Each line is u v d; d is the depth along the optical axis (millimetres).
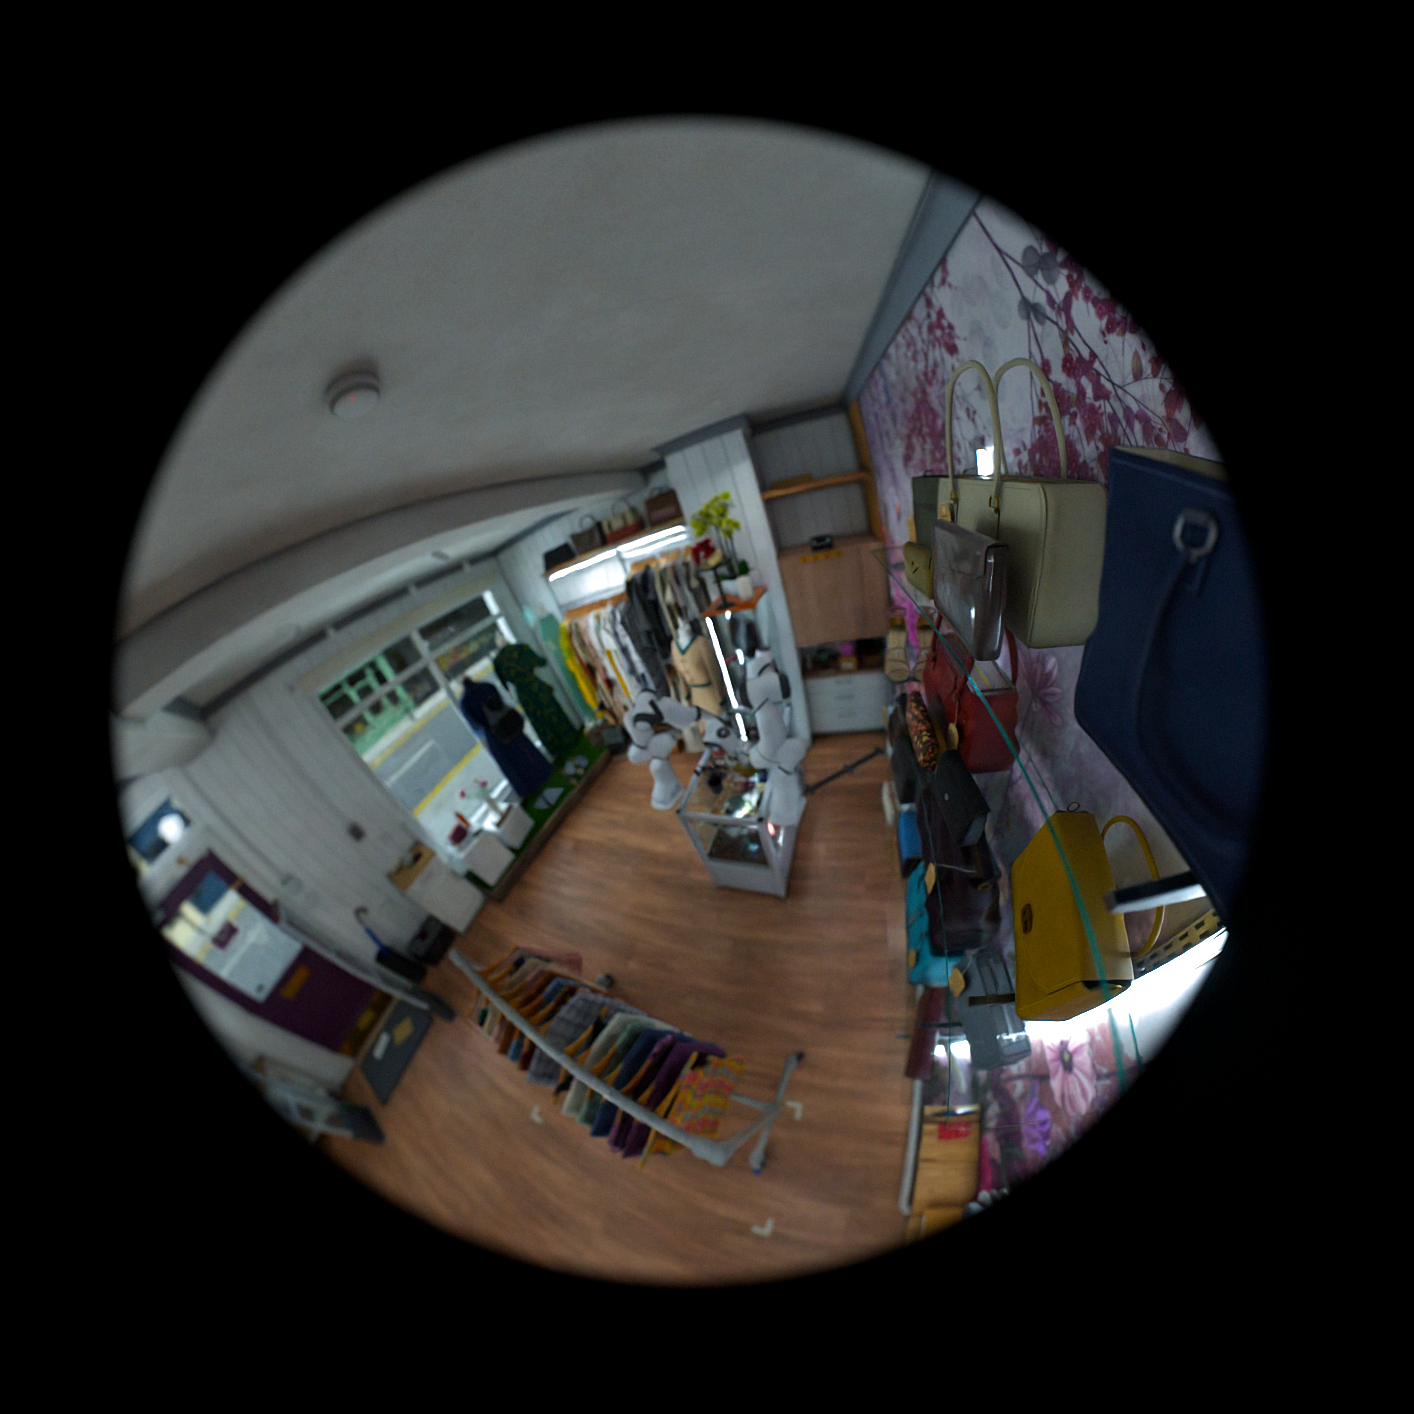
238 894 969
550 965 1171
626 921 2173
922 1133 369
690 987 1656
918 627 926
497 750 2889
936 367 536
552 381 692
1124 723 136
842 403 1728
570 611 3230
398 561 1128
